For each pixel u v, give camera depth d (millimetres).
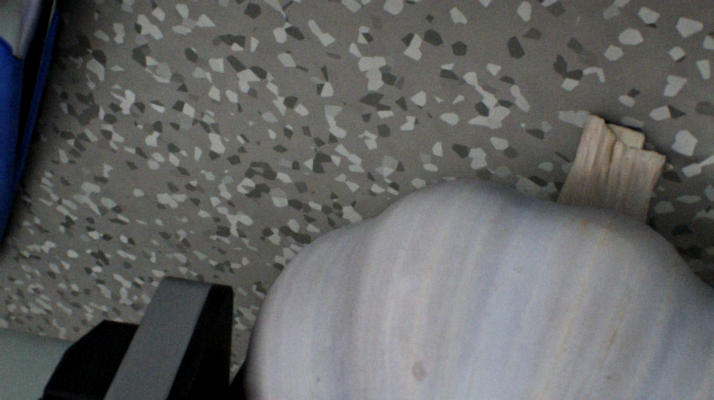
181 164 163
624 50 118
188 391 78
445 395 70
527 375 70
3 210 182
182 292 89
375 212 155
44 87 161
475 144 137
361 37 130
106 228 184
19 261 205
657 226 136
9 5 127
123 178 171
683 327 73
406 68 132
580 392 69
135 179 170
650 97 121
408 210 81
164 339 83
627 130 122
